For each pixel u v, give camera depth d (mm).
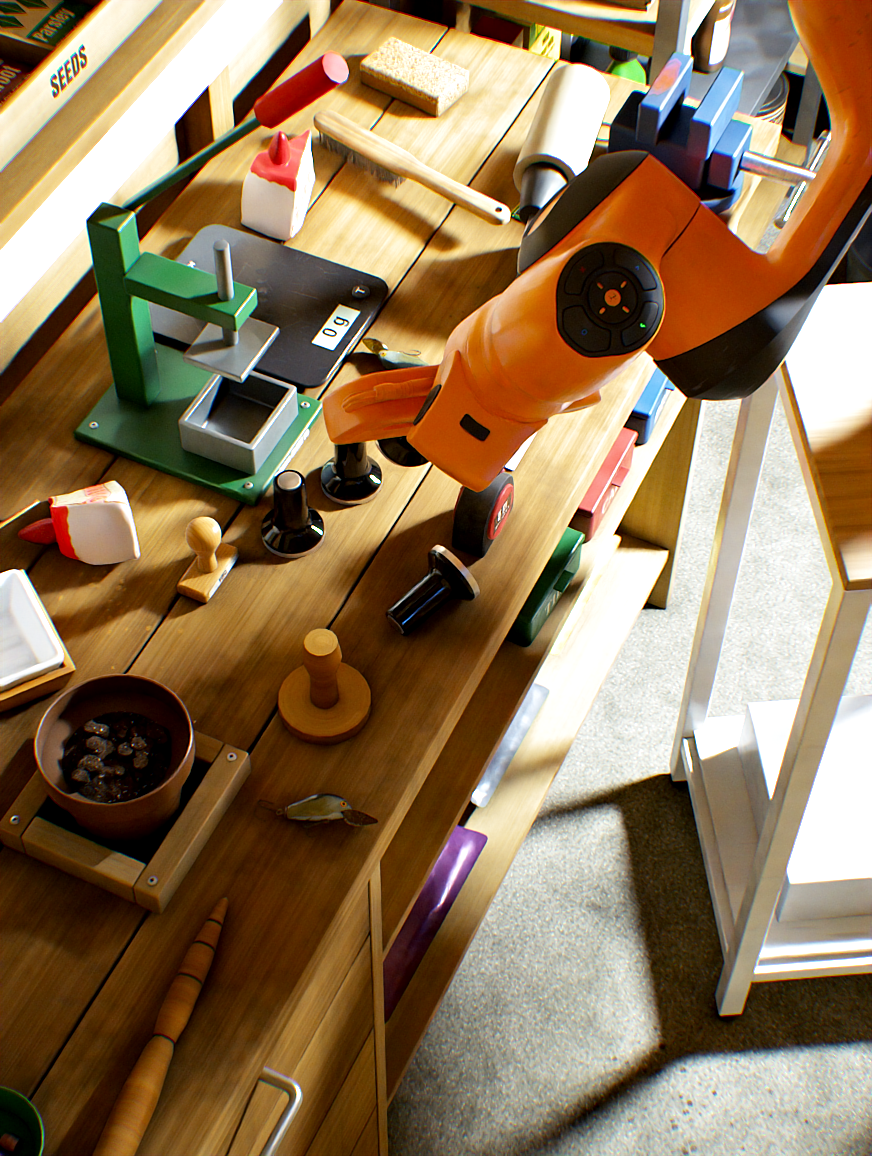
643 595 2662
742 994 2354
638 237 1164
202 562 1688
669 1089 2360
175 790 1476
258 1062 1445
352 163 2072
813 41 1214
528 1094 2355
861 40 1186
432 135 2102
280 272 1938
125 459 1803
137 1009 1455
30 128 1407
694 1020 2417
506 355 1191
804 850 2286
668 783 2635
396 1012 2271
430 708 1629
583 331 1137
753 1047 2395
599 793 2625
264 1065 1464
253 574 1718
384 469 1797
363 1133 2083
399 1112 2339
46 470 1794
